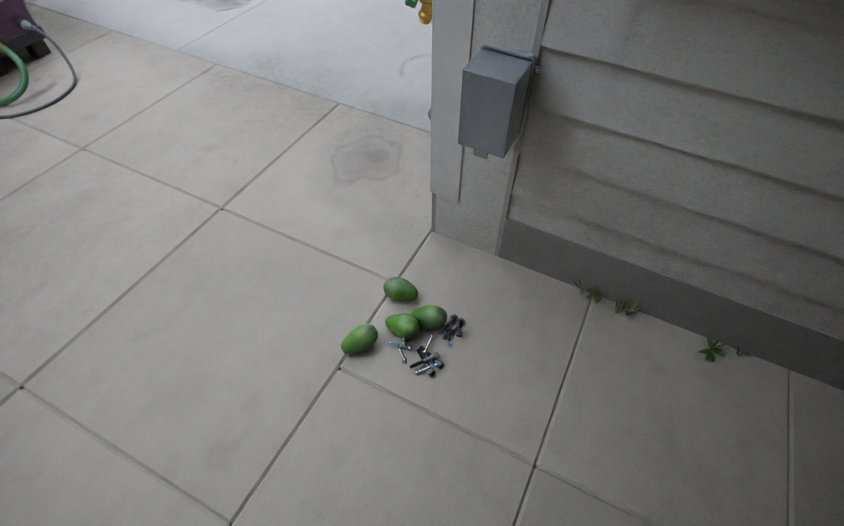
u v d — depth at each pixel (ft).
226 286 3.720
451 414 3.112
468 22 2.592
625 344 3.481
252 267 3.847
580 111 2.689
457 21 2.617
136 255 3.894
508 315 3.618
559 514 2.745
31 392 3.139
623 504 2.787
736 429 3.092
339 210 4.288
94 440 2.944
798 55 2.040
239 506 2.729
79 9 6.724
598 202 3.112
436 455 2.942
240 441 2.964
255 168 4.627
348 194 4.425
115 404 3.093
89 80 5.554
